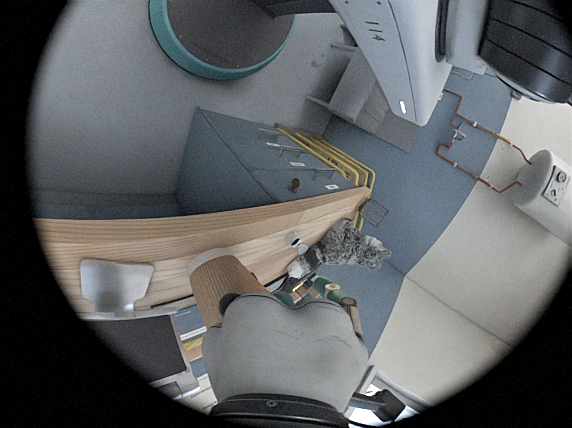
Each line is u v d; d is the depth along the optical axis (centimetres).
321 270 90.9
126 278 11.1
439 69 19.8
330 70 133.2
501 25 8.6
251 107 102.7
